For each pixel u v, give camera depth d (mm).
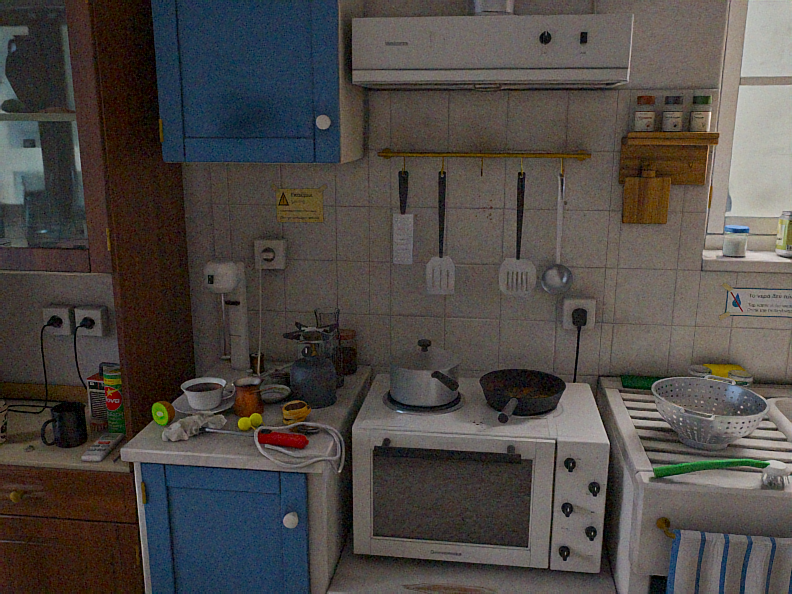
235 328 1985
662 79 1845
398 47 1641
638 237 1936
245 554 1636
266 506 1600
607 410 1864
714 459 1570
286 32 1624
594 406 1785
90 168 1652
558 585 1655
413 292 2051
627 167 1884
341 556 1763
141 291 1844
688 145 1852
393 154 1932
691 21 1806
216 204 2065
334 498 1685
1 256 1733
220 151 1700
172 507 1632
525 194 1948
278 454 1564
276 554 1626
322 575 1638
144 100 1826
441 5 1872
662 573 1479
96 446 1923
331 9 1594
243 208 2058
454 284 1973
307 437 1647
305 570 1618
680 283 1950
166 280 1984
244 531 1623
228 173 2040
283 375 1901
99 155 1642
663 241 1930
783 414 1875
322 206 2026
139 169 1812
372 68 1659
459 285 2029
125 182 1746
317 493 1591
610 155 1896
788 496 1408
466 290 2030
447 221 1992
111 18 1658
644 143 1788
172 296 2024
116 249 1714
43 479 1864
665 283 1955
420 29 1626
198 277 2134
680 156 1860
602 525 1632
